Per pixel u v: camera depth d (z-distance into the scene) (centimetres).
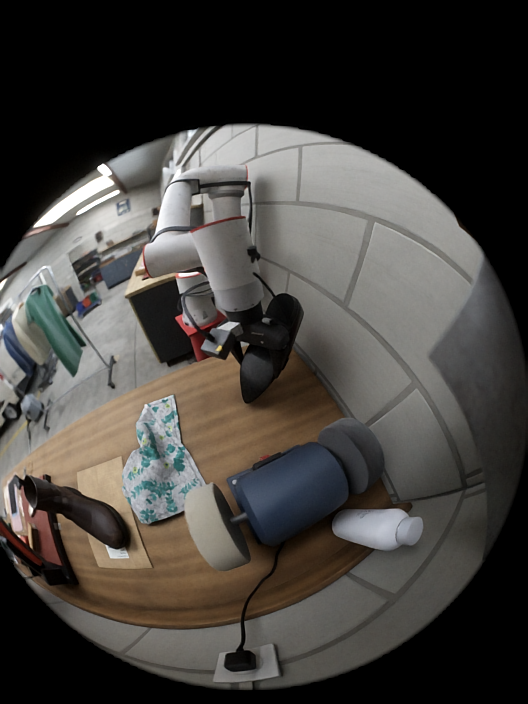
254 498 19.9
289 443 40.3
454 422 14.9
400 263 13.9
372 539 16.4
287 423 42.8
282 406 45.0
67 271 207.6
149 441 34.8
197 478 35.9
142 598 18.9
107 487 32.9
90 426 41.2
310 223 23.6
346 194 10.7
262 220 35.0
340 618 8.5
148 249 18.9
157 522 30.7
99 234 182.5
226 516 21.3
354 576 17.2
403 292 16.8
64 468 33.5
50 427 130.5
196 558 27.3
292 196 20.1
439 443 18.8
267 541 18.2
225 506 25.0
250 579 25.2
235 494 33.1
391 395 29.0
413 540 10.7
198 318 60.4
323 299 35.9
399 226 8.6
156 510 29.8
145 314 110.1
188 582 23.9
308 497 19.4
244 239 15.5
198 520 17.7
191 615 16.7
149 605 18.0
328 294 33.7
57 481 30.8
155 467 33.0
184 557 27.2
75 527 25.2
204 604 20.9
